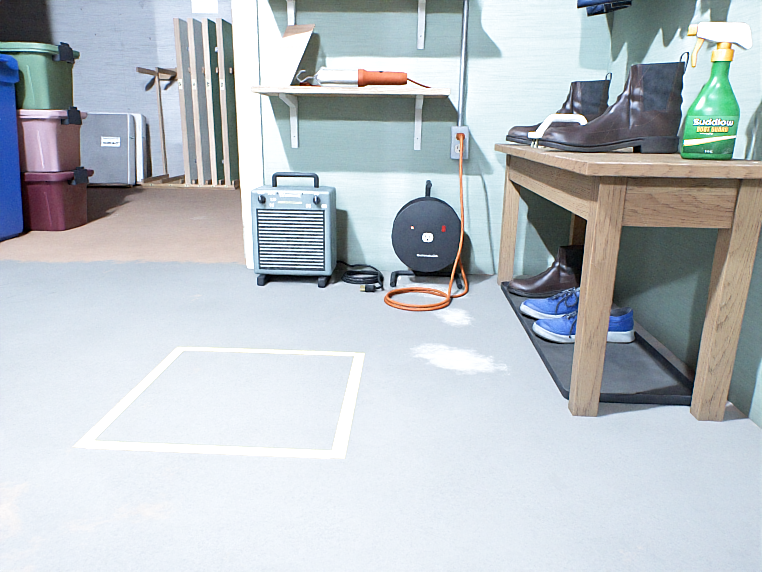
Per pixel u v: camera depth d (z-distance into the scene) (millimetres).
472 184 1980
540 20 1831
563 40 1843
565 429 1005
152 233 2723
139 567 679
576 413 1050
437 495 820
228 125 4448
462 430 996
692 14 1308
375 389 1146
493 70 1878
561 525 762
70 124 2733
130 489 822
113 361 1261
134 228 2845
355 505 795
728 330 994
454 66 1880
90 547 709
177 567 679
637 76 1202
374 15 1851
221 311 1608
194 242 2533
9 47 2469
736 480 866
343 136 1959
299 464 889
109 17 4740
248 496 811
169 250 2366
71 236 2623
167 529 743
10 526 744
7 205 2485
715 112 972
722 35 954
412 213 1830
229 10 4679
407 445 947
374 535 738
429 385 1168
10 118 2457
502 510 790
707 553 715
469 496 818
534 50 1855
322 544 720
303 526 752
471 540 731
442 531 747
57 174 2625
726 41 954
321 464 890
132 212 3348
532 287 1766
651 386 1170
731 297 978
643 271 1537
